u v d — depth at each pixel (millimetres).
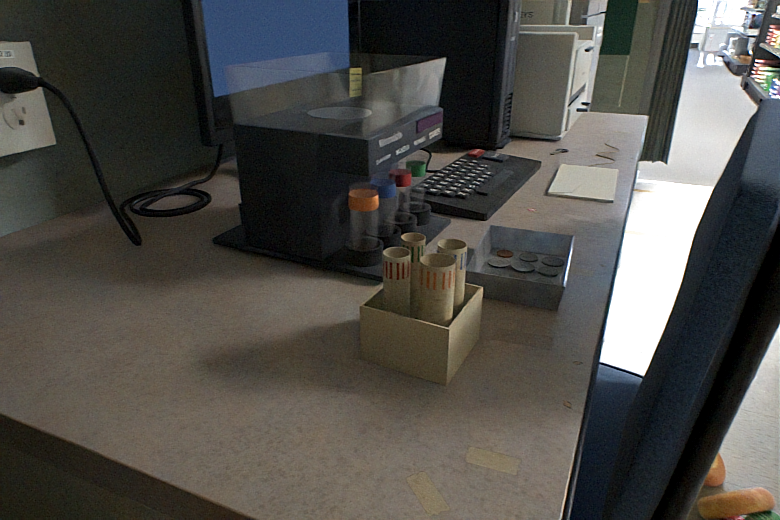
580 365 448
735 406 428
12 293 558
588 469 712
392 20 1041
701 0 11920
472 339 465
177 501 344
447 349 410
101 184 627
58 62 721
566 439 373
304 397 412
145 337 485
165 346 473
